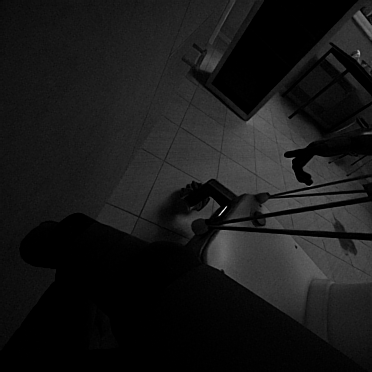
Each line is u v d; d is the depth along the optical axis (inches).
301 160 14.04
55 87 2.51
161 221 24.95
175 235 24.98
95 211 12.68
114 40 3.36
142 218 23.85
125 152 11.94
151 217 24.49
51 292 2.04
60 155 3.64
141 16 3.92
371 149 11.70
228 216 13.64
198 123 42.78
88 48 2.76
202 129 42.33
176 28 7.67
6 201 2.76
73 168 4.66
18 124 2.22
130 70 4.98
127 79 5.12
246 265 11.92
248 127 56.66
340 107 109.91
